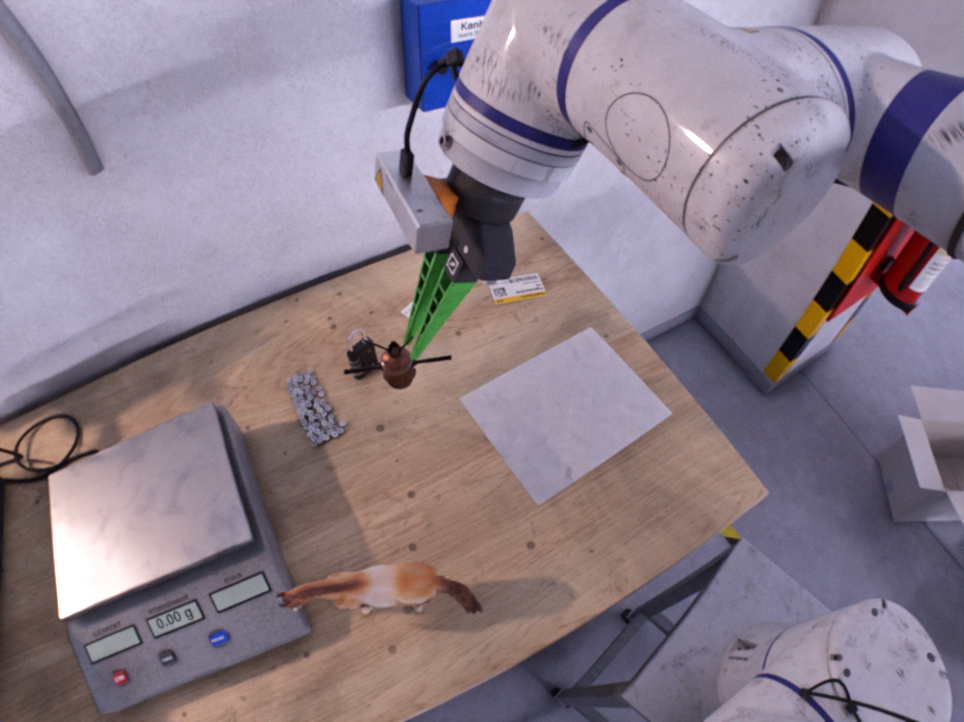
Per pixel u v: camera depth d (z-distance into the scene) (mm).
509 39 272
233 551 594
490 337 927
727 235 213
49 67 483
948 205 209
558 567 697
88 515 591
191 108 641
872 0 971
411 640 634
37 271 663
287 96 711
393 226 1021
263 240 885
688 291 1951
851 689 443
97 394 829
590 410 845
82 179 614
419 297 470
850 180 267
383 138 858
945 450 1715
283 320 938
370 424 820
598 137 256
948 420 1536
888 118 222
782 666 512
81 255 695
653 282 1749
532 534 725
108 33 502
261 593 596
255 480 729
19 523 674
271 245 903
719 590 781
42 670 557
